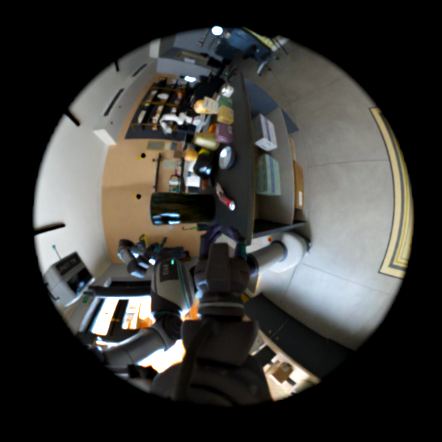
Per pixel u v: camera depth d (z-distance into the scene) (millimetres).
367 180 190
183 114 1035
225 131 267
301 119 493
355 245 289
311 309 468
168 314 174
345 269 325
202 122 1096
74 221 459
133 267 233
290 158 403
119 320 419
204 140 346
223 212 371
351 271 278
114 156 1113
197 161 353
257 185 485
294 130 529
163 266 285
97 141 611
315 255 575
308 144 536
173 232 2075
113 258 1326
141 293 240
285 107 571
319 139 433
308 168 598
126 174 1368
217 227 147
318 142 451
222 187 371
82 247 576
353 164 258
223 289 52
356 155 215
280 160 461
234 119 265
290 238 595
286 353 236
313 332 322
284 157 434
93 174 799
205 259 88
